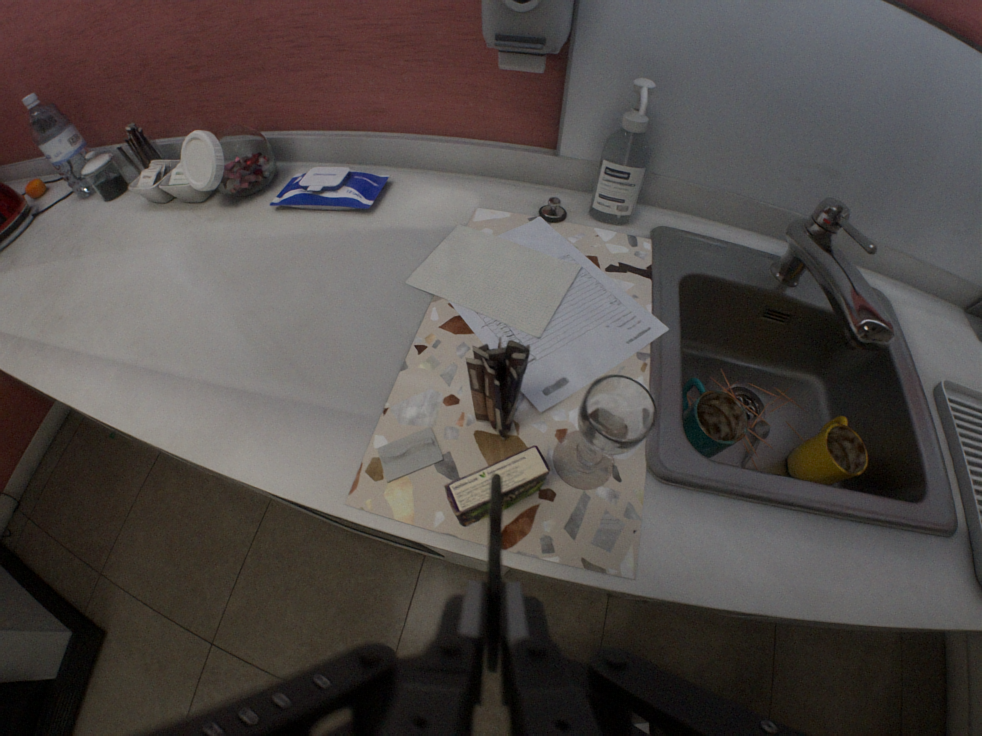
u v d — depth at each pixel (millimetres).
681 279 516
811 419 575
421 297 490
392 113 573
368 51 484
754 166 485
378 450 381
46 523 1093
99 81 543
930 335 483
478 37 445
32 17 394
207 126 639
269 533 1148
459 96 528
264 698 57
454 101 537
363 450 385
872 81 325
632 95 456
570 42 415
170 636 959
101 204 662
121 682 863
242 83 550
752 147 462
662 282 508
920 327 491
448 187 619
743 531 344
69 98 578
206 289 504
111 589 1008
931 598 293
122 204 651
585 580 325
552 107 513
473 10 414
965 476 344
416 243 544
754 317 557
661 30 374
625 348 450
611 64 427
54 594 940
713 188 537
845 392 549
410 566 1116
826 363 583
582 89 467
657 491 366
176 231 583
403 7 422
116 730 784
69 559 1038
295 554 1120
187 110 607
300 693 61
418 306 482
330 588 1074
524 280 503
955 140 326
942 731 748
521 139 571
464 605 105
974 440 382
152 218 611
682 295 560
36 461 1201
